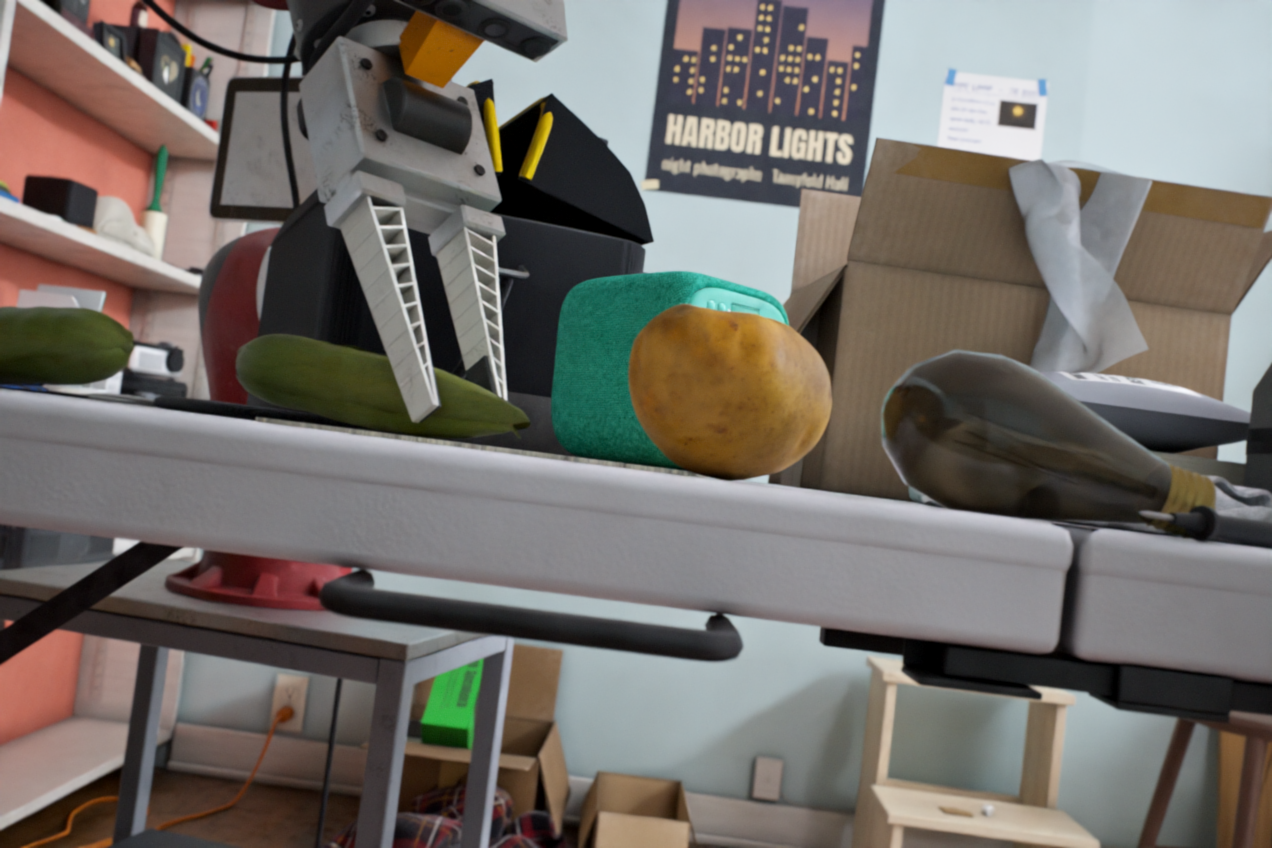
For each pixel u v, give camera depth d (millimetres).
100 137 2454
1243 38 2659
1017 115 2665
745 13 2695
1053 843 2161
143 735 1544
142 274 2386
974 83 2672
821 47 2686
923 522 443
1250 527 461
